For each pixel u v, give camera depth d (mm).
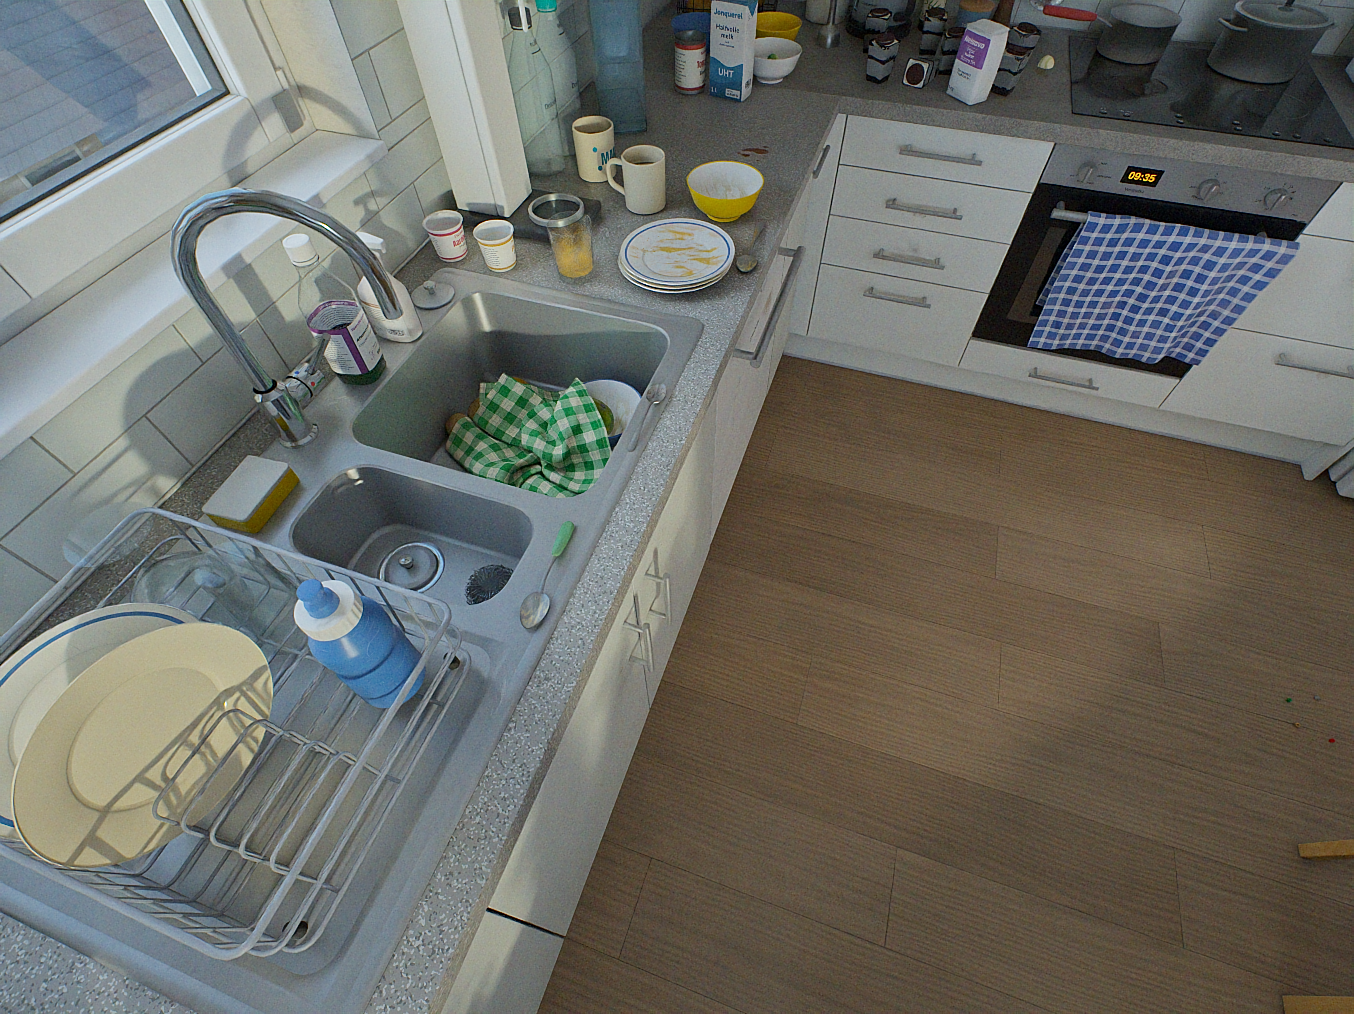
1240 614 1741
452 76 1027
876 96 1570
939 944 1309
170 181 854
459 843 606
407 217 1145
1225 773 1500
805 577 1819
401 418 1030
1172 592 1782
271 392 835
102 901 475
